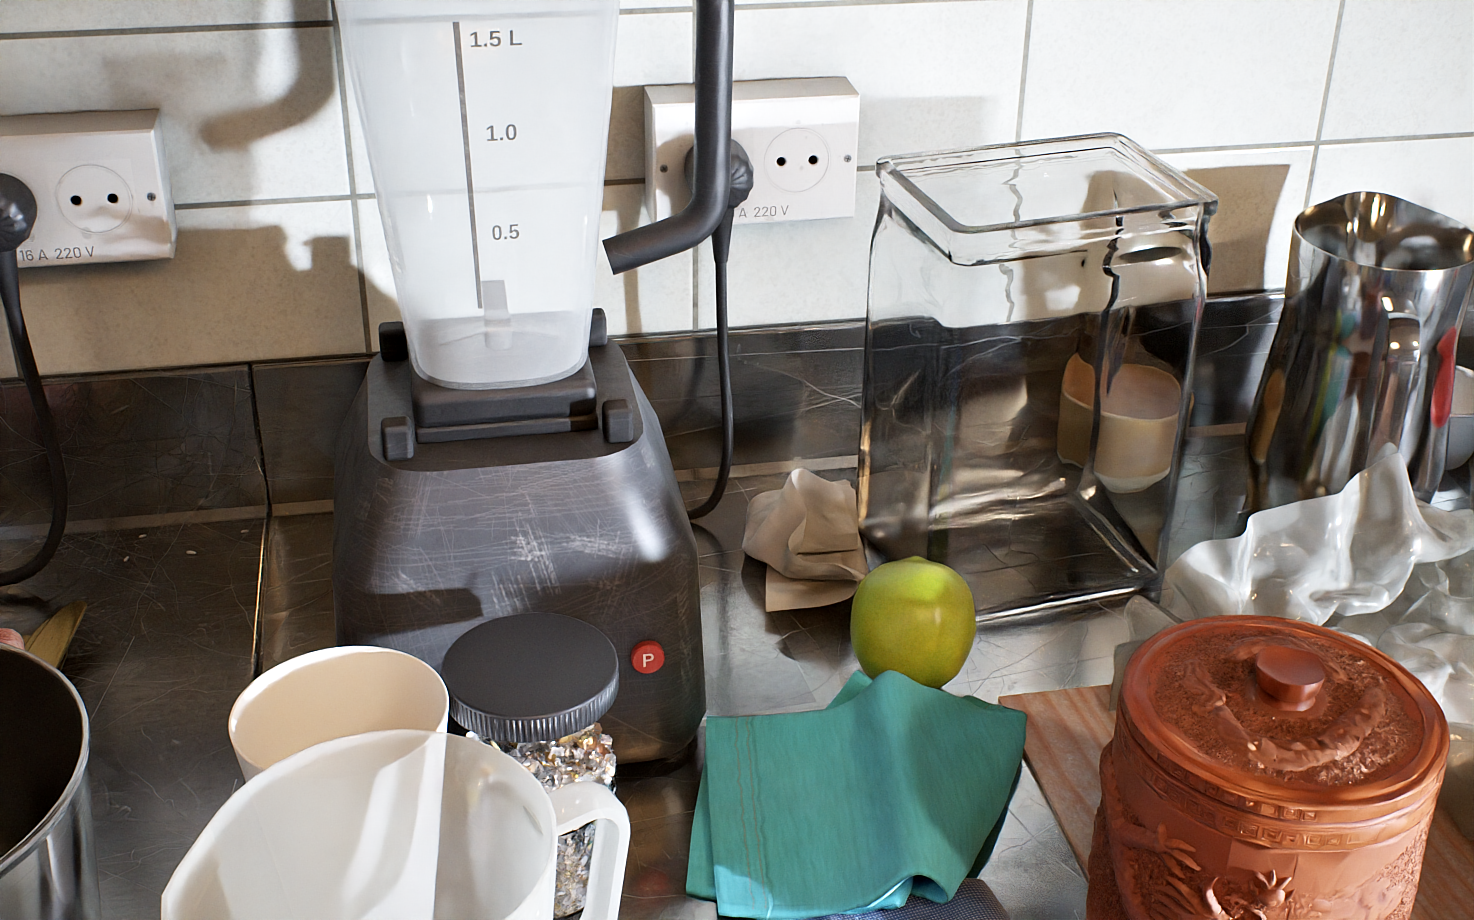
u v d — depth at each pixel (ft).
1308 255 3.301
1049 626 3.297
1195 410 3.920
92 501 3.526
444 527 2.694
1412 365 3.126
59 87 3.143
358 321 3.465
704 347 3.616
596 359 3.021
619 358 3.025
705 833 2.760
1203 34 3.506
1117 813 2.407
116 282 3.335
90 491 3.515
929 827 2.628
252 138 3.252
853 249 3.590
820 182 3.381
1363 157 3.709
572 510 2.726
